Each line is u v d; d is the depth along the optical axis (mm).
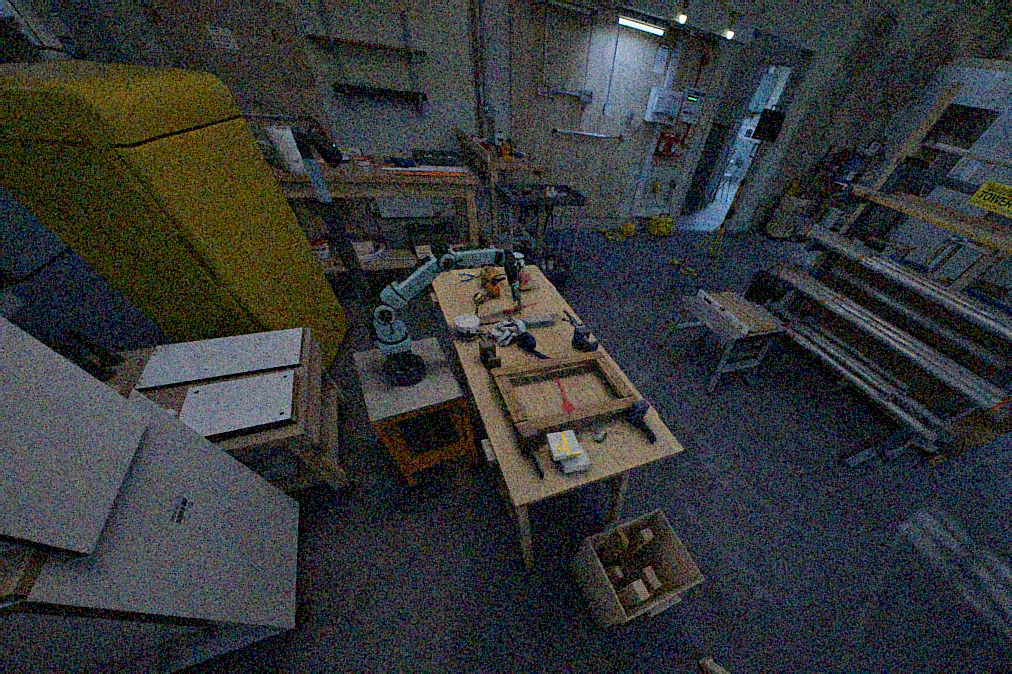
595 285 3242
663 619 1351
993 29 4175
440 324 2470
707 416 2202
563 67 2904
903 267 1734
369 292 1018
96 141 896
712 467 1919
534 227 4032
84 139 889
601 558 1235
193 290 1309
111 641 607
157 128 999
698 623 1358
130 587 593
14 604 445
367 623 1201
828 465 2065
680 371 2492
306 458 1197
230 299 1352
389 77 2548
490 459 887
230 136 1288
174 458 775
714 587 1464
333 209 809
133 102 931
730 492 1819
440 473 1652
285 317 1610
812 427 2289
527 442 849
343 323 2207
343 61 2385
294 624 1045
